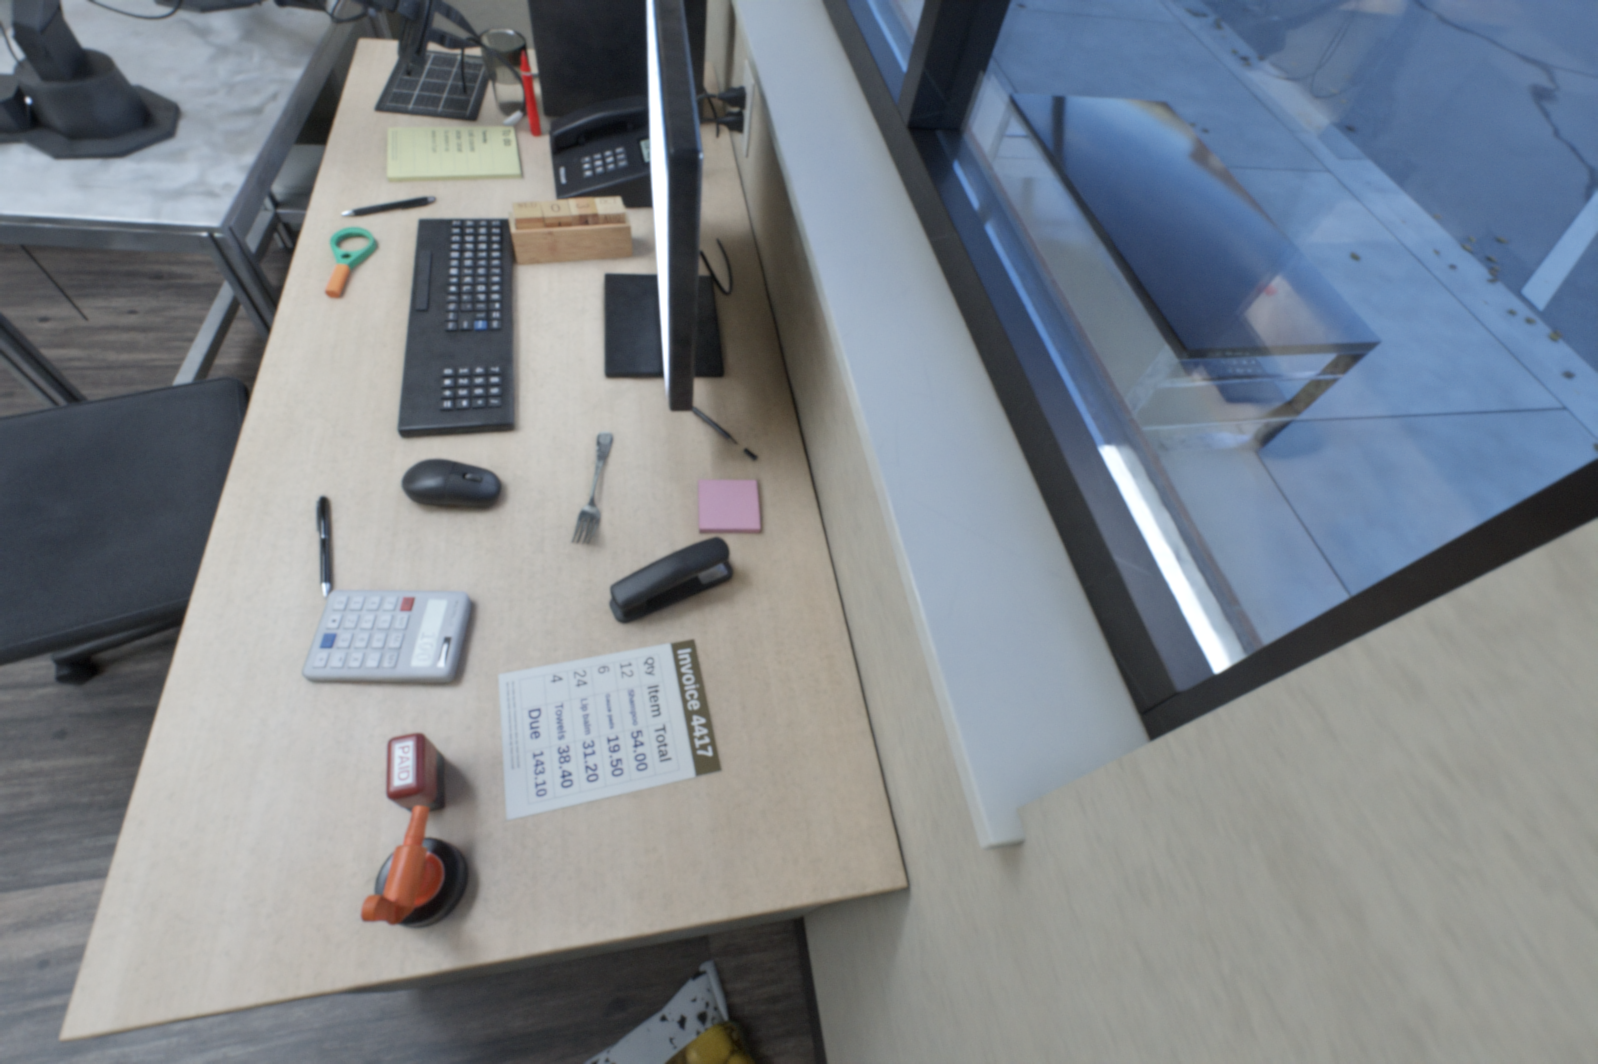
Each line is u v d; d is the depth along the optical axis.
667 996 1.219
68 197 1.009
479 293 1.015
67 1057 1.075
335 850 0.632
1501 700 0.199
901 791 0.691
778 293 1.066
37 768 1.276
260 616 0.737
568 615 0.784
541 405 0.940
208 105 1.169
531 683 0.736
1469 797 0.209
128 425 1.147
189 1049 1.099
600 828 0.671
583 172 1.175
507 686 0.731
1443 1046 0.221
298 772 0.662
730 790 0.706
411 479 0.812
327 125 2.239
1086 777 0.393
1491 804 0.203
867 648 0.764
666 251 0.676
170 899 0.596
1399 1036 0.234
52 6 0.986
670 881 0.654
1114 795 0.370
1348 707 0.243
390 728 0.694
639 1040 1.169
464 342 0.961
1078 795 0.402
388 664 0.709
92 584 1.009
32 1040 1.080
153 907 0.592
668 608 0.805
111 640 1.324
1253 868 0.287
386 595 0.752
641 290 1.073
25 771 1.271
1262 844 0.282
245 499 0.807
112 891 0.594
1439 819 0.217
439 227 1.083
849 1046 0.970
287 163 2.076
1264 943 0.284
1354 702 0.241
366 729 0.690
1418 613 0.219
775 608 0.823
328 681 0.710
